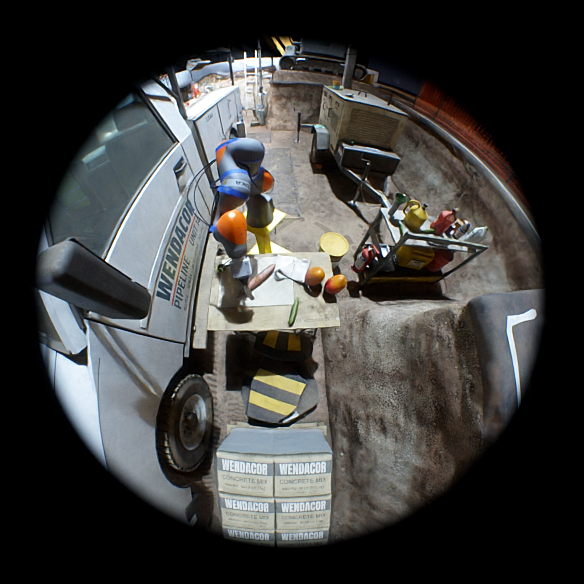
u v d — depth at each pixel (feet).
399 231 4.223
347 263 6.887
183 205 3.574
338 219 7.810
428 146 6.898
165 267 3.054
